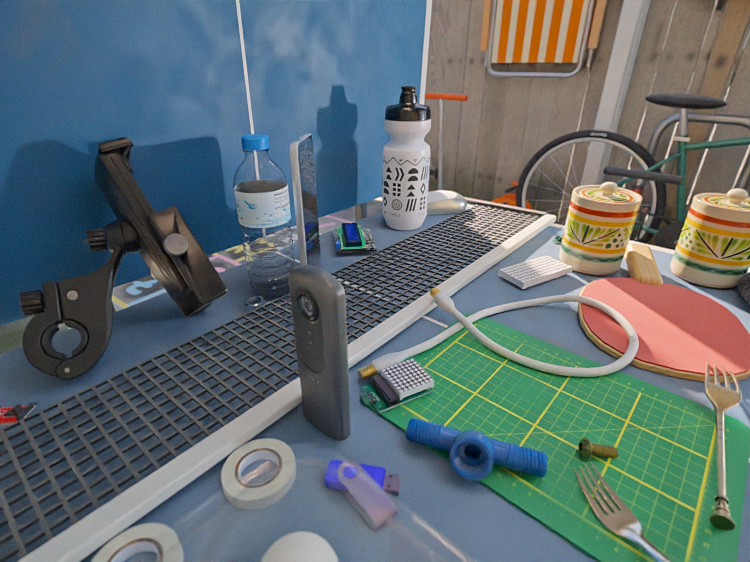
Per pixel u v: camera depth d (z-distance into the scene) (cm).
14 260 39.3
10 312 40.5
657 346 38.0
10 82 34.9
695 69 184.3
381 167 74.8
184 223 38.6
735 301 46.8
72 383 35.5
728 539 23.4
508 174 258.7
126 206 37.6
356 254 58.8
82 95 38.9
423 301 44.6
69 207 41.2
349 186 70.2
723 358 36.4
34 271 40.8
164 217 37.7
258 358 36.9
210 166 50.6
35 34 35.1
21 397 34.0
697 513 24.8
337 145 65.0
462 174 280.2
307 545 19.4
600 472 27.3
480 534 24.0
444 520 24.7
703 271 49.0
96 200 42.7
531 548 23.3
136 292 203.8
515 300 47.3
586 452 27.6
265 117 54.0
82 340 35.3
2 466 27.2
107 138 41.6
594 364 36.9
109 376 36.3
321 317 25.1
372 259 55.9
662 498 25.6
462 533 24.1
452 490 26.5
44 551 21.7
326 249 60.4
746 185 172.9
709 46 178.7
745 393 34.0
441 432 28.2
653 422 31.0
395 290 47.8
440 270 52.5
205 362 37.9
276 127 55.7
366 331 40.3
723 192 192.7
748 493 26.2
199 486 26.8
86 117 39.7
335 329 25.2
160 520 24.8
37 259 40.7
